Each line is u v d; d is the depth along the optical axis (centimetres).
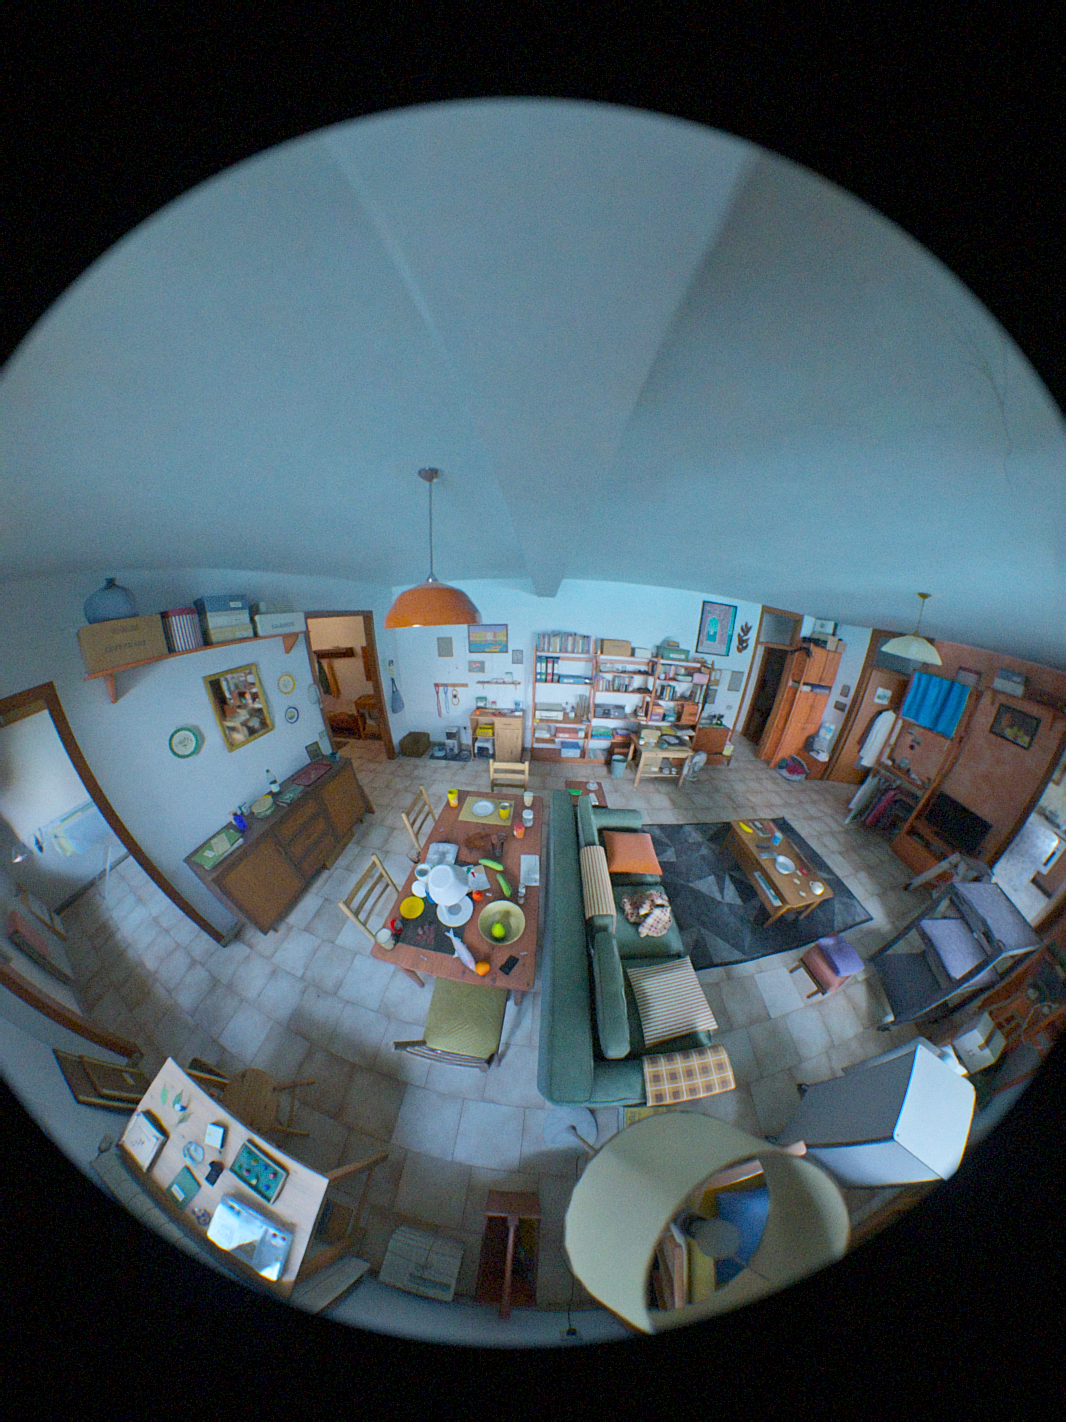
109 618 49.1
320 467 56.5
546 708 367.4
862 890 131.8
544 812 294.8
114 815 59.3
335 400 32.3
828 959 80.9
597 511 108.4
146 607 74.0
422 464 67.5
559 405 23.3
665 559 178.8
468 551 191.1
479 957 95.3
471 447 60.7
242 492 53.5
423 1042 71.0
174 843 93.6
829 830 213.1
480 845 159.9
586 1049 57.9
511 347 14.3
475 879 135.3
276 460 45.6
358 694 461.3
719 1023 89.2
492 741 393.8
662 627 332.8
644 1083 50.2
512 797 208.3
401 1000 114.0
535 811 192.6
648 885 161.6
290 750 202.8
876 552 58.6
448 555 200.3
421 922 108.8
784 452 37.1
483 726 400.1
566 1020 68.0
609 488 84.1
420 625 79.0
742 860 190.8
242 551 103.0
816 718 313.2
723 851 219.8
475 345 13.8
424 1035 76.5
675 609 320.3
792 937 123.2
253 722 162.5
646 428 46.4
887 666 232.9
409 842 244.8
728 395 27.7
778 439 33.8
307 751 218.1
